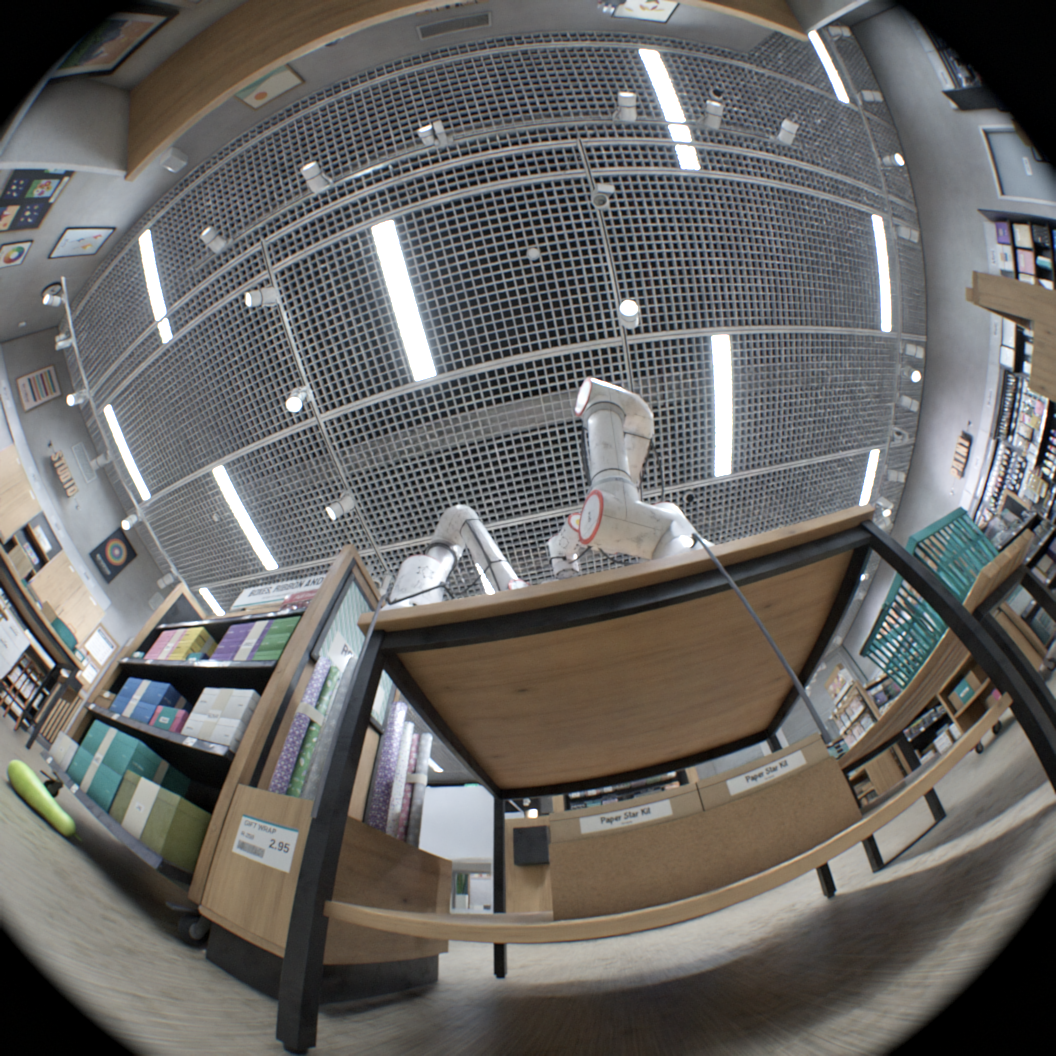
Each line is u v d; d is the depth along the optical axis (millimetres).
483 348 3524
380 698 1254
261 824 425
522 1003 305
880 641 636
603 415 886
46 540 1981
